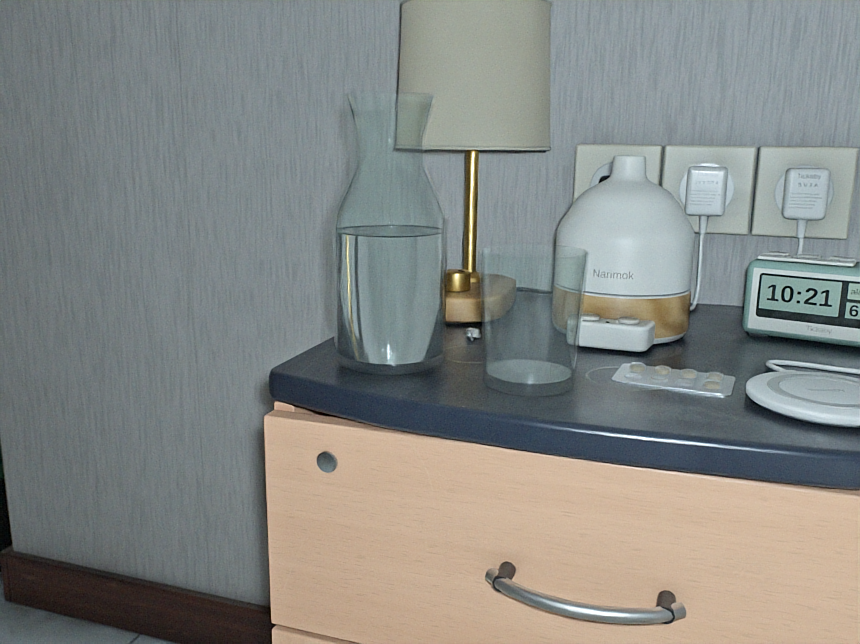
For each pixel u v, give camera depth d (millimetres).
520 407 478
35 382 1137
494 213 868
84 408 1118
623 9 782
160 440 1085
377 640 544
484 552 503
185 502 1094
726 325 699
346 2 872
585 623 490
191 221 996
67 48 1002
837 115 742
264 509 1053
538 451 462
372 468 516
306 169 930
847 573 433
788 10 737
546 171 840
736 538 449
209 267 1001
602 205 619
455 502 502
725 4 753
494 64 666
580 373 550
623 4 782
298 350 984
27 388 1145
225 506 1073
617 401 491
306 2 887
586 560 481
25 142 1054
